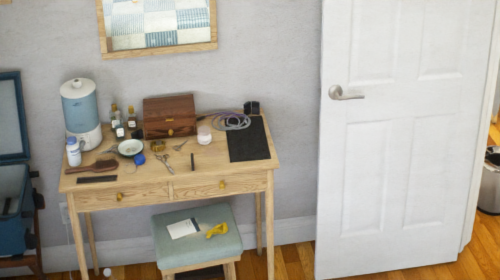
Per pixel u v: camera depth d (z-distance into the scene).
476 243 3.472
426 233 3.238
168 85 3.006
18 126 2.849
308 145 3.280
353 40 2.743
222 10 2.903
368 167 3.018
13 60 2.815
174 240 2.829
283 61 3.062
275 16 2.961
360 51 2.763
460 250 3.406
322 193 3.039
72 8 2.771
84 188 2.626
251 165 2.738
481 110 3.054
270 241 2.943
